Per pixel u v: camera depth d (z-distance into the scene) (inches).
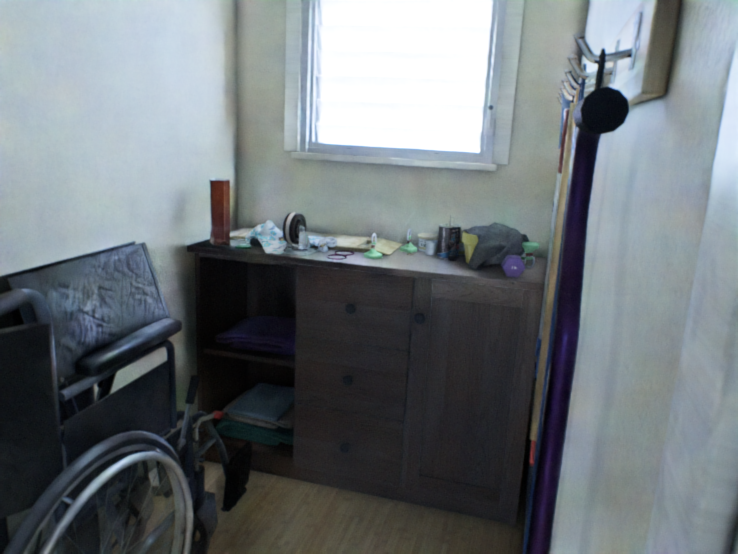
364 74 88.36
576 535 26.91
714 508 8.57
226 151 89.08
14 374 40.40
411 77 83.58
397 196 87.04
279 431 86.86
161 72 72.29
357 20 86.71
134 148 69.07
